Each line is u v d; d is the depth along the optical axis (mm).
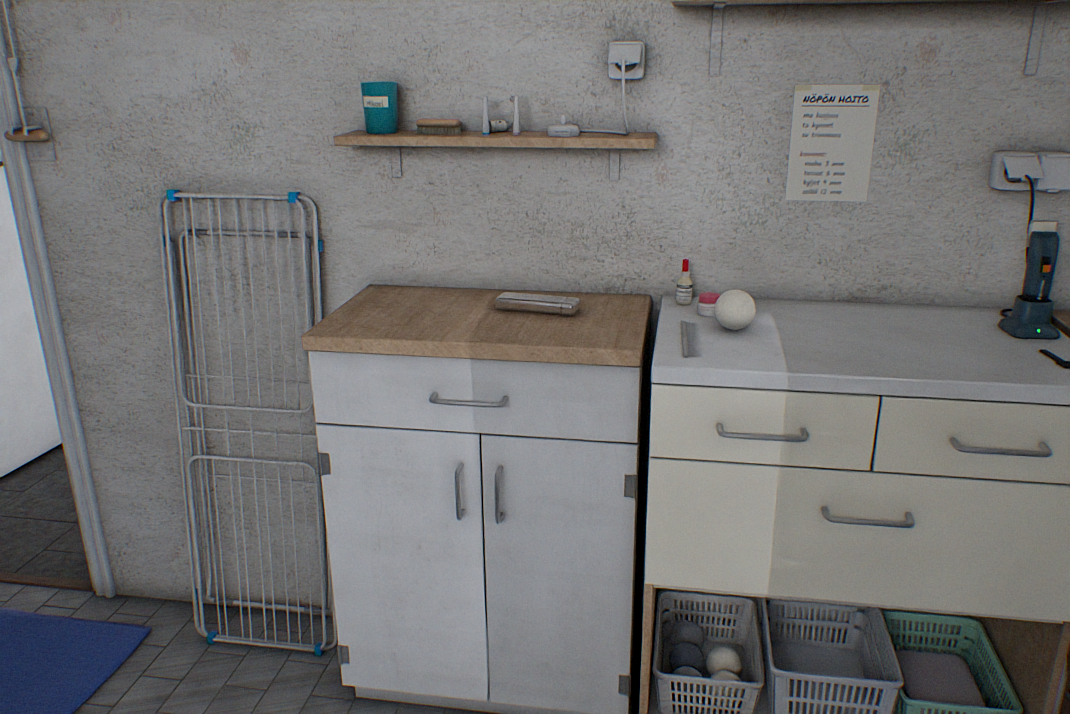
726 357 1429
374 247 1852
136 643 2088
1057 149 1572
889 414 1355
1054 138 1567
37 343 2998
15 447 2943
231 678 1987
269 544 2010
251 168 1838
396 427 1612
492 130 1684
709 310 1636
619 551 1621
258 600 2223
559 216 1764
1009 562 1404
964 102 1572
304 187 1833
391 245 1844
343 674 1830
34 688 1952
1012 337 1512
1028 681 1572
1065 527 1369
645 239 1750
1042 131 1567
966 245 1653
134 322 2011
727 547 1480
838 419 1372
